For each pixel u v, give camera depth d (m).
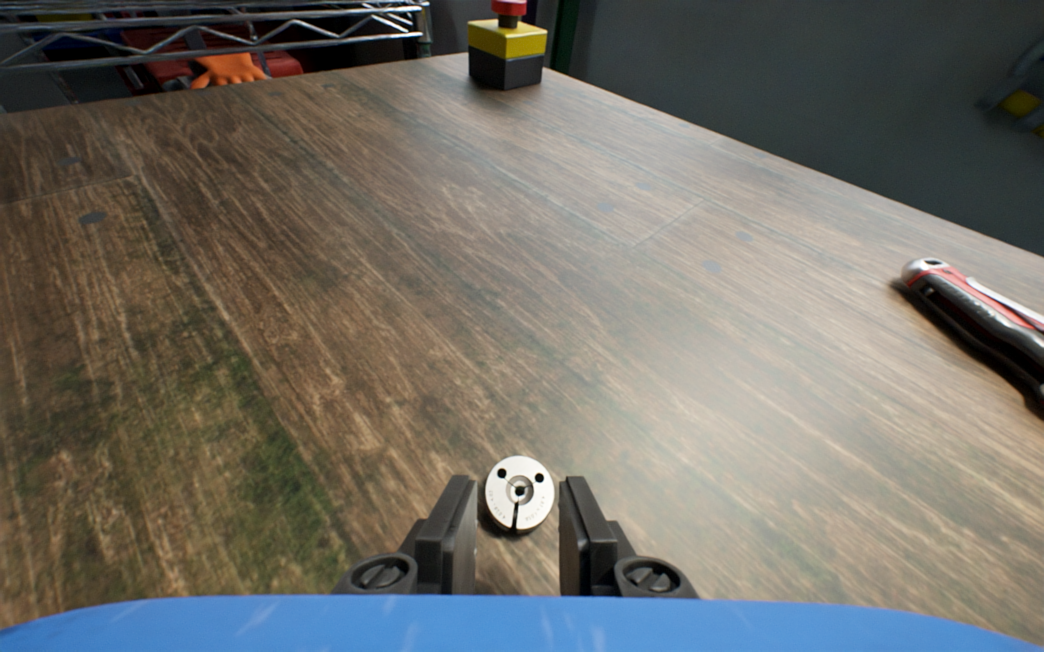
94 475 0.128
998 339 0.206
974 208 0.636
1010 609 0.125
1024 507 0.150
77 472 0.128
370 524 0.125
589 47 0.990
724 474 0.148
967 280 0.218
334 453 0.140
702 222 0.276
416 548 0.068
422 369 0.168
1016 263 0.277
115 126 0.295
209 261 0.202
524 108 0.404
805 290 0.232
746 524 0.136
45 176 0.242
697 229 0.269
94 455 0.132
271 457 0.137
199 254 0.205
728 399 0.172
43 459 0.130
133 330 0.168
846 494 0.147
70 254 0.197
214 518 0.122
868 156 0.700
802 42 0.691
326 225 0.233
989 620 0.122
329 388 0.158
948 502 0.148
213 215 0.230
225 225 0.224
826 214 0.302
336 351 0.171
